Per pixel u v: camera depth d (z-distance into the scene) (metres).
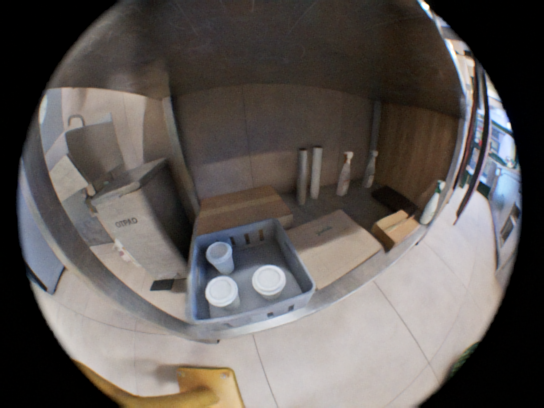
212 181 0.735
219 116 0.576
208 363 0.289
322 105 0.670
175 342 0.336
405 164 0.675
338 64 0.263
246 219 0.556
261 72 0.373
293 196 0.847
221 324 0.252
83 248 0.074
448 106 0.185
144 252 0.439
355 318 0.407
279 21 0.106
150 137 0.509
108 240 0.751
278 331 0.417
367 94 0.563
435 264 0.459
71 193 0.231
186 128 0.555
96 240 0.696
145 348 0.261
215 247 0.422
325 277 0.386
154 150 0.549
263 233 0.528
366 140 0.874
